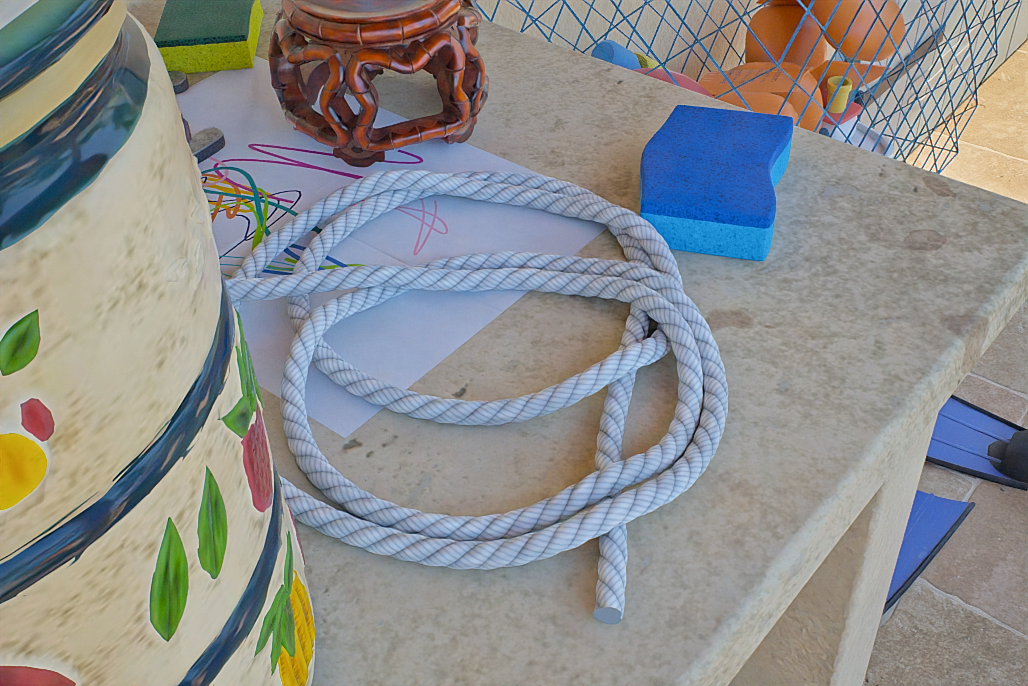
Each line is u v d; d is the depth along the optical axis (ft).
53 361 0.766
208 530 0.969
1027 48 8.494
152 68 0.886
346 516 1.505
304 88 2.263
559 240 1.987
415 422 1.674
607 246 1.971
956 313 1.811
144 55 0.890
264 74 2.456
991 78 8.199
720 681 1.432
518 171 2.150
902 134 7.190
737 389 1.702
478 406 1.645
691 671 1.358
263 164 2.197
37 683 0.870
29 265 0.727
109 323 0.801
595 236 1.992
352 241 2.005
